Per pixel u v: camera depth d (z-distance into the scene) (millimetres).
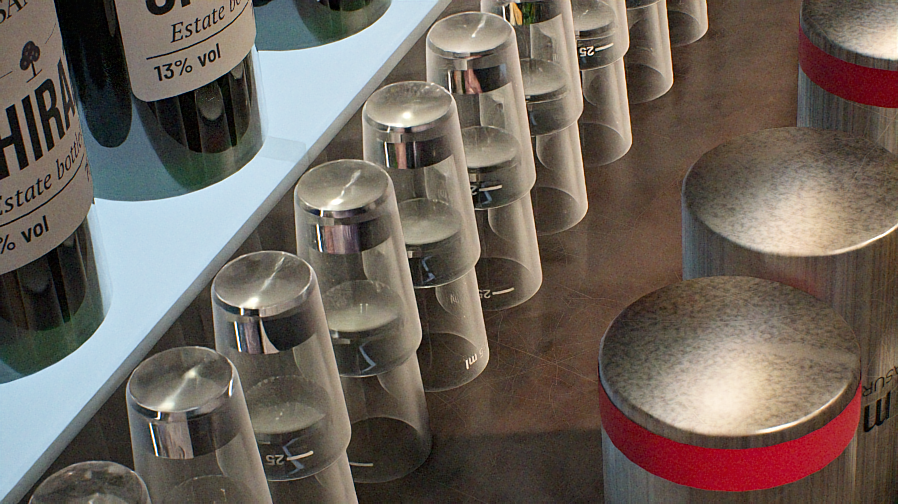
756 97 875
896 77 557
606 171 837
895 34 564
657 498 452
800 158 518
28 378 583
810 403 440
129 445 607
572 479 686
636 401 445
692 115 868
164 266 623
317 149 690
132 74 625
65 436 570
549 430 707
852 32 567
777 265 487
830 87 571
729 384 447
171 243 655
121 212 672
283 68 742
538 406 718
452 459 699
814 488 449
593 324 754
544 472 690
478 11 799
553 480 686
